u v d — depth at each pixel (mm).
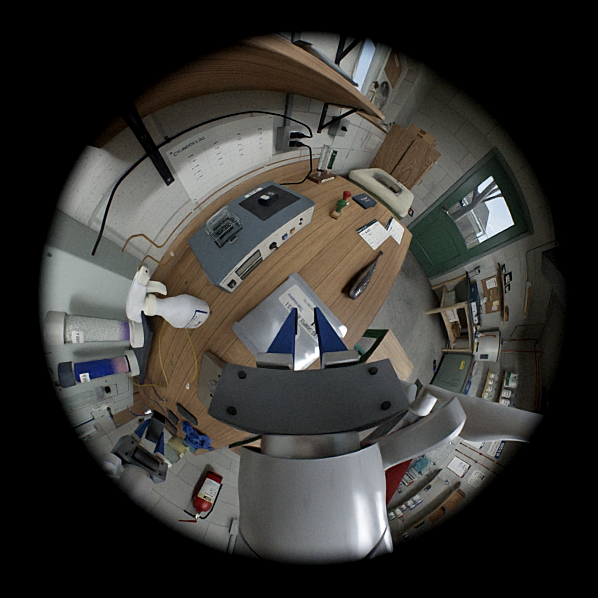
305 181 374
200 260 205
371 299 317
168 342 222
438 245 970
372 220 368
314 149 280
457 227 503
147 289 71
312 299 291
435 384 1015
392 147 275
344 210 361
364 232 351
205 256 207
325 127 148
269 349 103
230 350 257
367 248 343
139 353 82
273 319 275
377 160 514
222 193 249
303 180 342
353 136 223
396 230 383
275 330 271
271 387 66
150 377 153
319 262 315
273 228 232
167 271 240
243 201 237
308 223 326
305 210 255
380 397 52
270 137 139
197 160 76
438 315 1430
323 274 311
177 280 260
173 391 183
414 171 351
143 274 55
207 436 155
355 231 348
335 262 321
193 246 207
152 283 81
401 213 429
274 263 302
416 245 1328
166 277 247
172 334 231
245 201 238
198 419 179
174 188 91
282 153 239
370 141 273
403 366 487
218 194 240
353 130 172
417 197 754
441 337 1382
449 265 954
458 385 490
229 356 254
